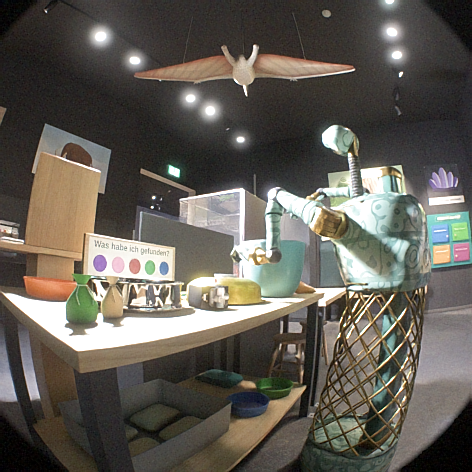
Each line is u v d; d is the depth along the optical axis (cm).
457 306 318.7
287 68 203.3
